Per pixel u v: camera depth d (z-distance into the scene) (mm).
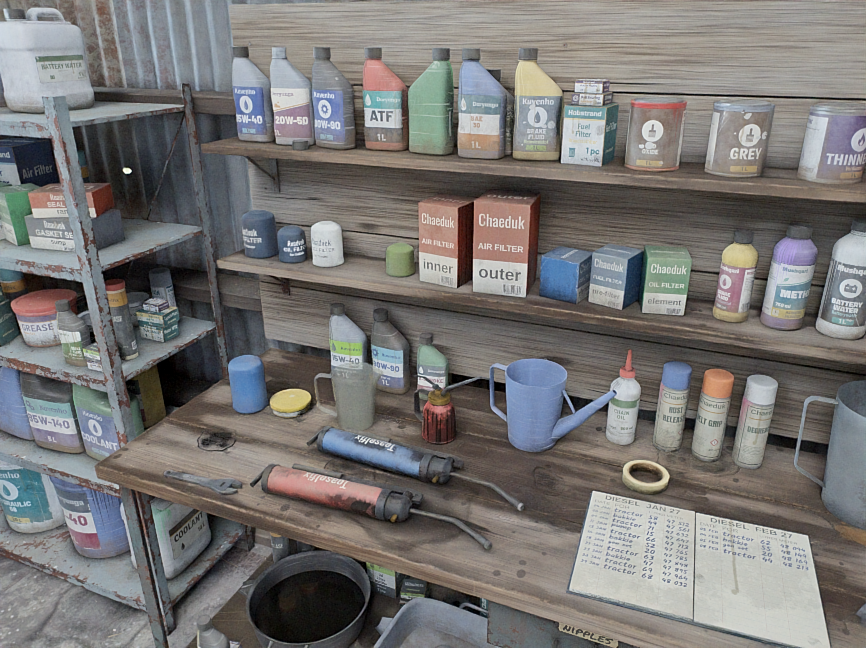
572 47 1494
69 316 1902
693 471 1568
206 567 2344
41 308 2003
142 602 2202
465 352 1887
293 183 1904
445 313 1866
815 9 1301
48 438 2188
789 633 1138
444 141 1554
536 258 1667
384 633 1890
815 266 1464
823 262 1455
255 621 1989
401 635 1960
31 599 2346
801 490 1502
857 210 1395
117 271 2379
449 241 1614
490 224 1549
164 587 2147
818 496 1483
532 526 1398
